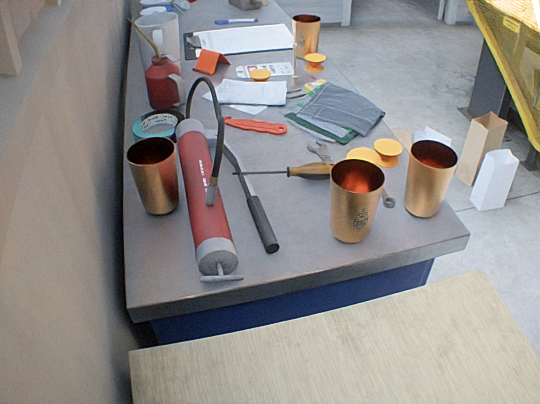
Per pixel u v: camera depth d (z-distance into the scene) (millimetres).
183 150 783
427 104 2708
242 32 1335
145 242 686
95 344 456
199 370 516
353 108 949
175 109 986
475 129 1945
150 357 527
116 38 1130
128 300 603
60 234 414
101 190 674
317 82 1034
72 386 342
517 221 1921
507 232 1869
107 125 826
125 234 698
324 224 714
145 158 715
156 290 617
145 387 495
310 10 3586
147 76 931
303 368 519
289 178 799
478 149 1963
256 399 488
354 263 656
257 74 1040
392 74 3017
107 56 924
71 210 473
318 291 714
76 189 512
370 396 488
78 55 606
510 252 1779
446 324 558
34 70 357
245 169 819
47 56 396
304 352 535
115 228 746
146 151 709
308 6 3556
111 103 916
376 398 485
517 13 1856
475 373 500
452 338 541
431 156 708
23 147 308
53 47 421
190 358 528
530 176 2177
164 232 702
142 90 1063
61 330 354
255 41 1274
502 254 1773
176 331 691
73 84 559
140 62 1196
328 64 1158
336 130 899
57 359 325
